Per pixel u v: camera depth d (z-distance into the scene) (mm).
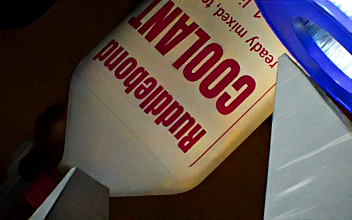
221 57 526
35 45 704
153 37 539
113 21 694
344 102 406
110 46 546
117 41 546
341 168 103
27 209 653
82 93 541
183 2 542
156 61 533
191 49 531
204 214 617
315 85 142
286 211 104
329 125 114
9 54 707
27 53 703
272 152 120
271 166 117
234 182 620
